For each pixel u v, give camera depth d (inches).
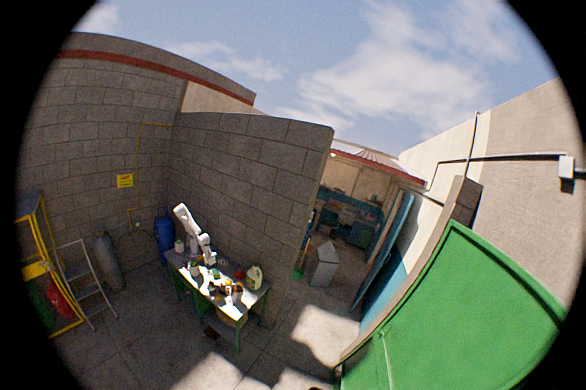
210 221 66.71
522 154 12.23
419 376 16.03
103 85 22.68
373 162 83.11
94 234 38.24
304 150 44.92
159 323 46.30
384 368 26.62
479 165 29.82
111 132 37.22
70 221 23.94
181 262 52.86
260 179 52.18
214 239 68.14
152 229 75.39
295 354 57.86
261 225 55.60
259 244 57.70
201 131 59.58
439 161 58.92
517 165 14.36
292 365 51.85
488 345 7.47
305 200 47.75
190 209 71.85
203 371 36.44
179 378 28.26
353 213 189.73
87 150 27.98
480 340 9.56
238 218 59.22
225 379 36.98
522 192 12.78
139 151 55.41
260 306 66.29
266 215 53.97
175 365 32.68
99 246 36.00
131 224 60.34
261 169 51.33
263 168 50.99
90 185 33.64
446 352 14.62
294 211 49.77
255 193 53.96
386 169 81.15
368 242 171.70
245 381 39.08
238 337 45.63
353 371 38.58
